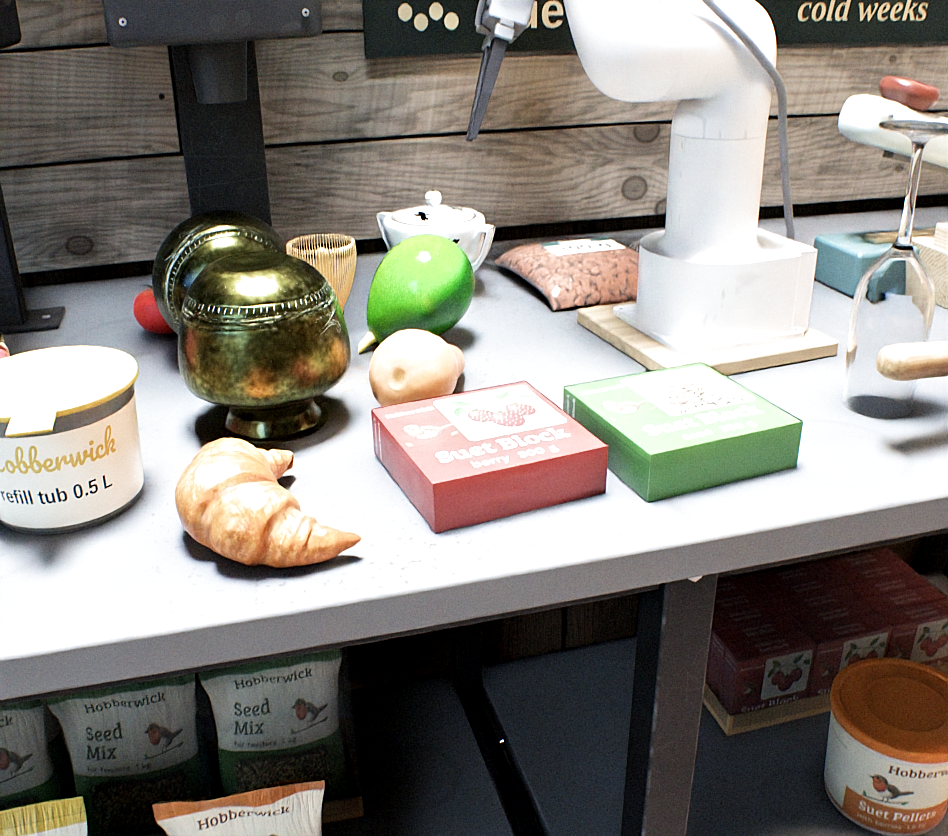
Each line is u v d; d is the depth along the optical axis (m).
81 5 0.985
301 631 0.541
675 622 0.668
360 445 0.714
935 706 1.151
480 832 1.185
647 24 0.710
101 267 1.124
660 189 1.249
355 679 1.475
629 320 0.898
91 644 0.509
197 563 0.575
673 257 0.827
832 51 1.231
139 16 0.733
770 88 0.783
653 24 0.712
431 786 1.255
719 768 1.271
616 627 1.573
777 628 1.338
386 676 1.488
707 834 1.172
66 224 1.074
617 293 0.993
